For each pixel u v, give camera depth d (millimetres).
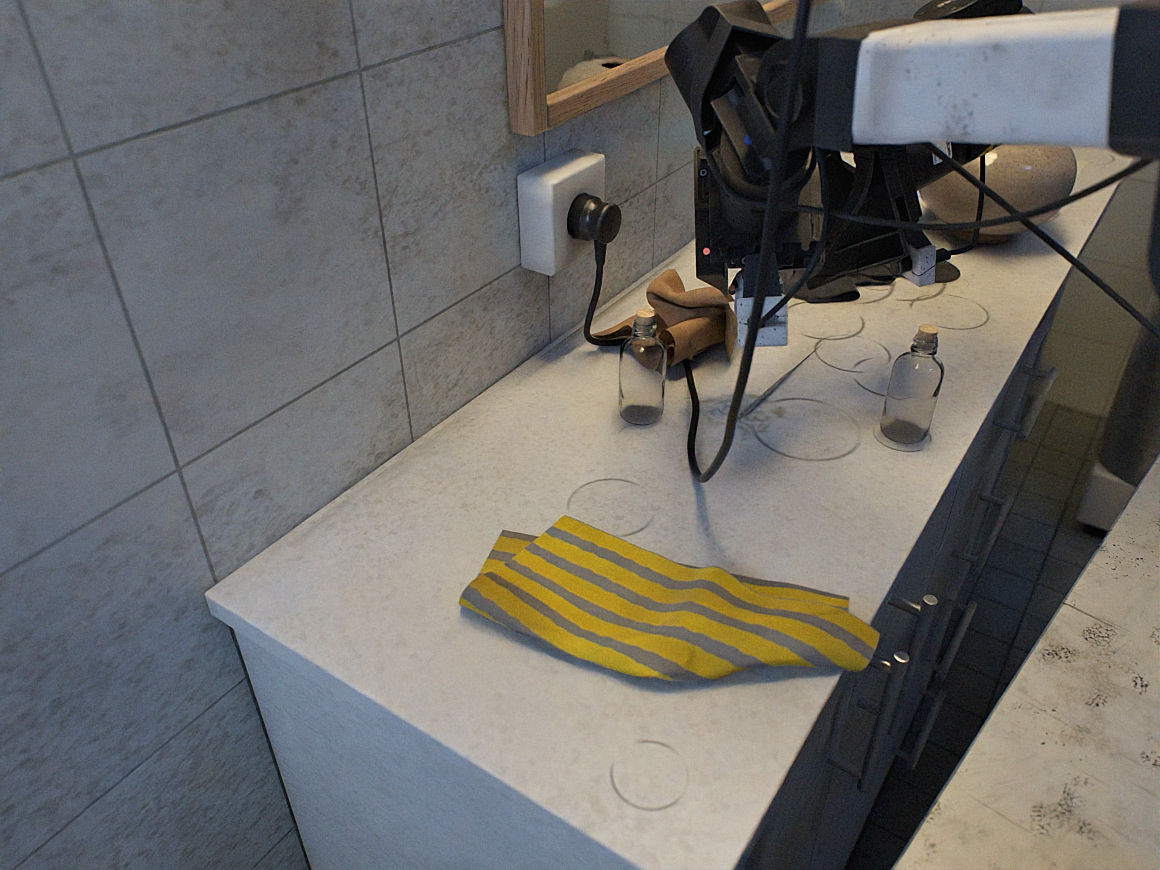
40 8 435
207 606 645
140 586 591
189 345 562
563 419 803
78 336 501
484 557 663
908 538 678
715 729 544
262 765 753
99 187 485
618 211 800
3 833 567
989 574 1913
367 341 692
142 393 546
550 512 703
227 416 604
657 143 963
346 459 716
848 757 886
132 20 471
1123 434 1840
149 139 499
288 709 688
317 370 658
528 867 583
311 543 676
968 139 457
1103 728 592
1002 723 595
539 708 556
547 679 574
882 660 670
